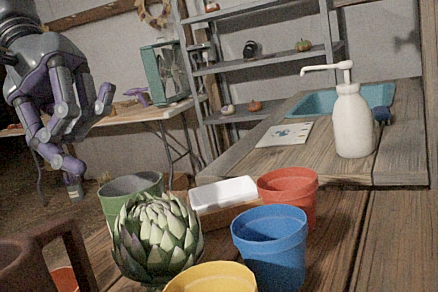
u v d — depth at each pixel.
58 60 0.465
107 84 0.495
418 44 2.257
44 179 4.315
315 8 2.432
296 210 0.465
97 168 3.796
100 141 3.643
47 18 3.405
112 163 3.675
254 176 0.873
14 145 6.528
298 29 2.523
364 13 2.323
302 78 2.625
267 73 2.714
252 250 0.412
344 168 0.803
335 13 2.392
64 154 0.471
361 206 0.596
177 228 0.413
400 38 2.285
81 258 0.350
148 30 3.010
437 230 0.496
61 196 3.600
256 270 0.430
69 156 0.468
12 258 0.323
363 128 0.820
